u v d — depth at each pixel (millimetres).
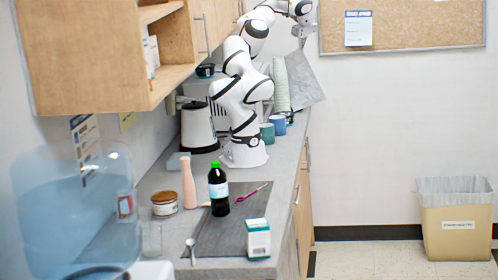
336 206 4034
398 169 3935
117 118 2616
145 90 1901
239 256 2092
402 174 3941
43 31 1880
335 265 3805
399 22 3689
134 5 1837
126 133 2705
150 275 1845
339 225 4065
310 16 3383
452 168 3903
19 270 1853
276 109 3523
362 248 3975
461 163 3890
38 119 1990
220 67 3537
